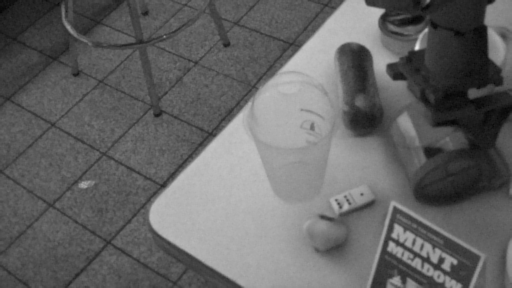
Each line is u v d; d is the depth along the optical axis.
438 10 0.698
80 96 2.132
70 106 2.105
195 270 0.800
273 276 0.749
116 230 1.729
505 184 0.782
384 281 0.674
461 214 0.763
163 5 2.415
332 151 0.871
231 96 2.029
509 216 0.747
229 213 0.825
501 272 0.697
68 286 1.623
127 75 2.171
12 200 1.855
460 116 0.699
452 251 0.603
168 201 0.854
